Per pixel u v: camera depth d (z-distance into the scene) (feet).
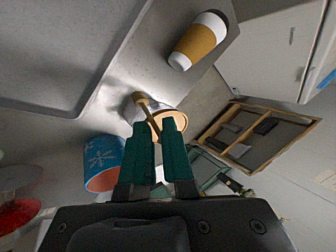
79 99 0.645
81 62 0.557
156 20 0.599
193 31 0.595
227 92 6.078
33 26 0.432
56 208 1.121
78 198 1.188
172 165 0.229
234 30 0.854
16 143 0.637
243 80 4.517
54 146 0.746
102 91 0.683
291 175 4.976
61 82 0.567
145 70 0.727
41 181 0.859
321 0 1.627
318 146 4.809
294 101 4.351
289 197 4.779
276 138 5.761
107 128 0.850
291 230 4.438
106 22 0.516
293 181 4.876
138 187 0.232
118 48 0.534
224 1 0.700
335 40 2.054
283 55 2.713
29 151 0.694
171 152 0.251
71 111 0.658
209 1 0.662
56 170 0.862
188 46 0.615
